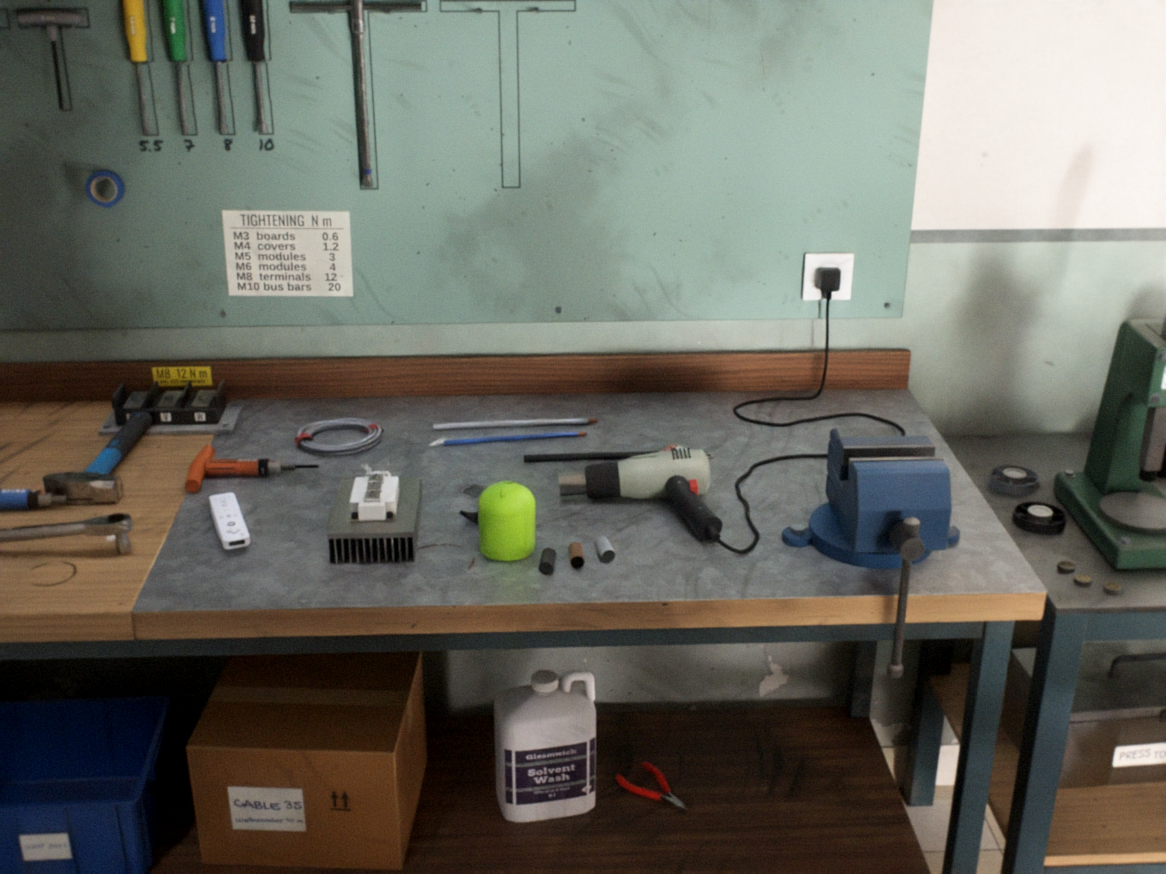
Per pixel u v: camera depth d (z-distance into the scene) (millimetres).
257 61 2202
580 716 2378
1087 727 2328
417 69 2239
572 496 2101
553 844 2391
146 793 2319
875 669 2772
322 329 2432
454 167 2306
